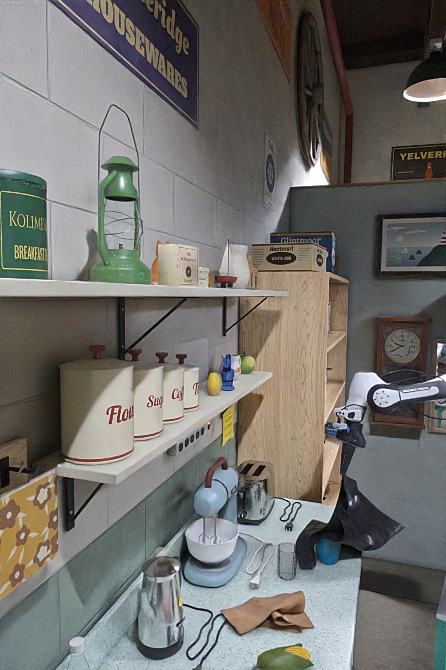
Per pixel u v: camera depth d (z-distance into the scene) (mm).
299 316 2209
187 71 1629
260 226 2632
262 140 2601
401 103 5905
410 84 4285
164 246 1127
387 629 2649
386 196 3157
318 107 4298
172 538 1651
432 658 2441
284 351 2244
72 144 1066
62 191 1039
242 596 1497
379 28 5123
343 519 1668
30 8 928
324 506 2142
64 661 1095
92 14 1112
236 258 1807
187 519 1792
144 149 1374
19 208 673
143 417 1111
